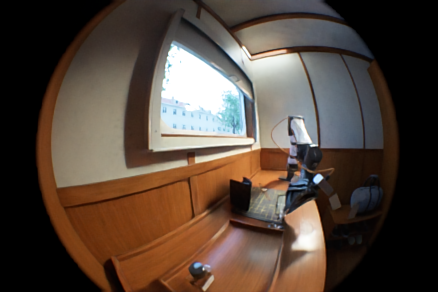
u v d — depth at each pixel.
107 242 0.099
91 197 0.101
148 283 0.068
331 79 0.525
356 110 0.398
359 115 0.380
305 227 0.221
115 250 0.106
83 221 0.066
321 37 0.314
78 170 0.088
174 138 0.301
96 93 0.111
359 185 0.391
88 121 0.108
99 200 0.117
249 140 0.819
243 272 0.130
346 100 0.466
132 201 0.191
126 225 0.162
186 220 0.325
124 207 0.171
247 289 0.081
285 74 0.836
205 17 0.352
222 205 0.457
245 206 0.397
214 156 0.459
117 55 0.120
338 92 0.511
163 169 0.271
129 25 0.093
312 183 0.247
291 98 0.852
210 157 0.437
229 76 0.504
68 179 0.060
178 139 0.313
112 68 0.124
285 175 0.780
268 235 0.238
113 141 0.163
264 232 0.255
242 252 0.193
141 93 0.207
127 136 0.191
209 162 0.415
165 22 0.186
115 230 0.133
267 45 0.778
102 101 0.129
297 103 0.823
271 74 0.927
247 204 0.392
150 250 0.175
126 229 0.158
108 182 0.143
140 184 0.206
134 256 0.129
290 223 0.267
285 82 0.856
